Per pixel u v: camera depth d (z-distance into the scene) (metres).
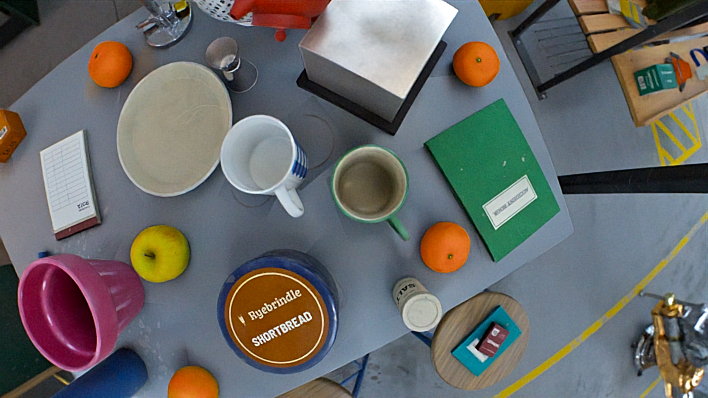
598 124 1.358
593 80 1.328
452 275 0.426
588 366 1.528
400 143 0.388
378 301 0.403
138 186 0.286
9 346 0.399
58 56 0.660
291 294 0.305
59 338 0.204
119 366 0.271
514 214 0.428
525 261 0.456
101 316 0.206
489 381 0.798
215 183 0.331
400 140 0.387
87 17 0.676
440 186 0.408
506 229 0.427
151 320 0.320
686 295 1.781
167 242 0.275
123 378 0.266
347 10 0.257
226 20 0.264
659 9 0.605
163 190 0.300
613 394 1.651
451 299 0.430
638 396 1.760
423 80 0.373
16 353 0.412
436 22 0.281
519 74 1.214
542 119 1.265
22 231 0.240
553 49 1.248
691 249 1.734
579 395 1.545
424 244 0.377
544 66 1.243
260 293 0.296
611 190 0.514
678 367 1.336
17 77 0.597
